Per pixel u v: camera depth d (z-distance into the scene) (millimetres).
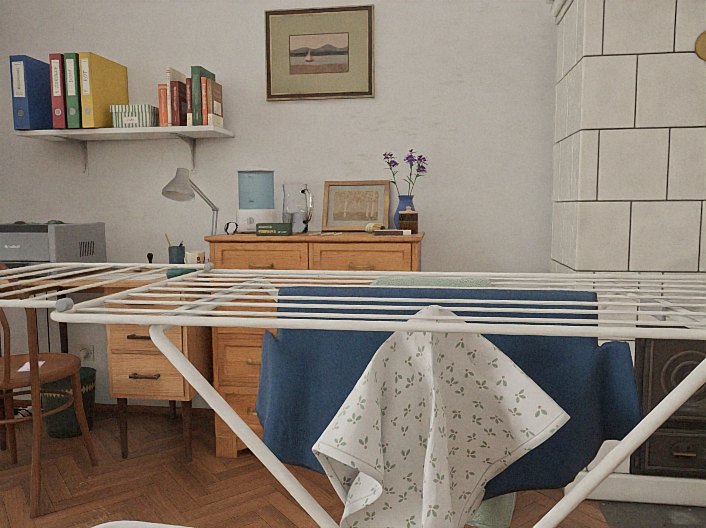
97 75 2537
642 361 1978
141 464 2352
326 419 994
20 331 3001
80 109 2535
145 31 2741
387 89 2607
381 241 2210
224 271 1297
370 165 2653
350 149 2659
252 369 2351
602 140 1927
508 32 2509
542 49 2496
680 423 1981
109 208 2860
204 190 2780
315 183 2699
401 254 2216
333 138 2665
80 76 2504
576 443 924
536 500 2050
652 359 1953
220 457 2414
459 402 877
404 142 2621
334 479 830
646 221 1934
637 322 724
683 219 1917
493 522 1061
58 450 2492
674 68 1873
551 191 2551
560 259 2238
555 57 2492
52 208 2904
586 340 920
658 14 1863
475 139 2575
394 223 2525
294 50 2630
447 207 2623
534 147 2542
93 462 2330
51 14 2800
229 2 2670
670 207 1918
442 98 2577
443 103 2579
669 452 1981
